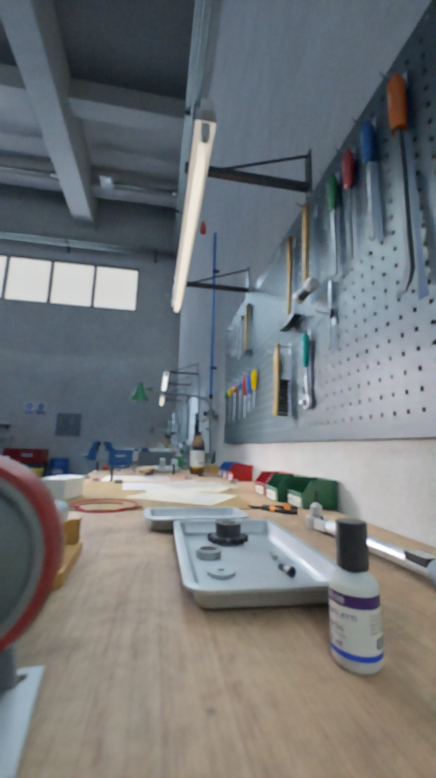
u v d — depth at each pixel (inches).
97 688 8.38
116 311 343.24
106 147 300.75
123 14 206.51
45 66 200.93
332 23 42.10
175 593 13.89
